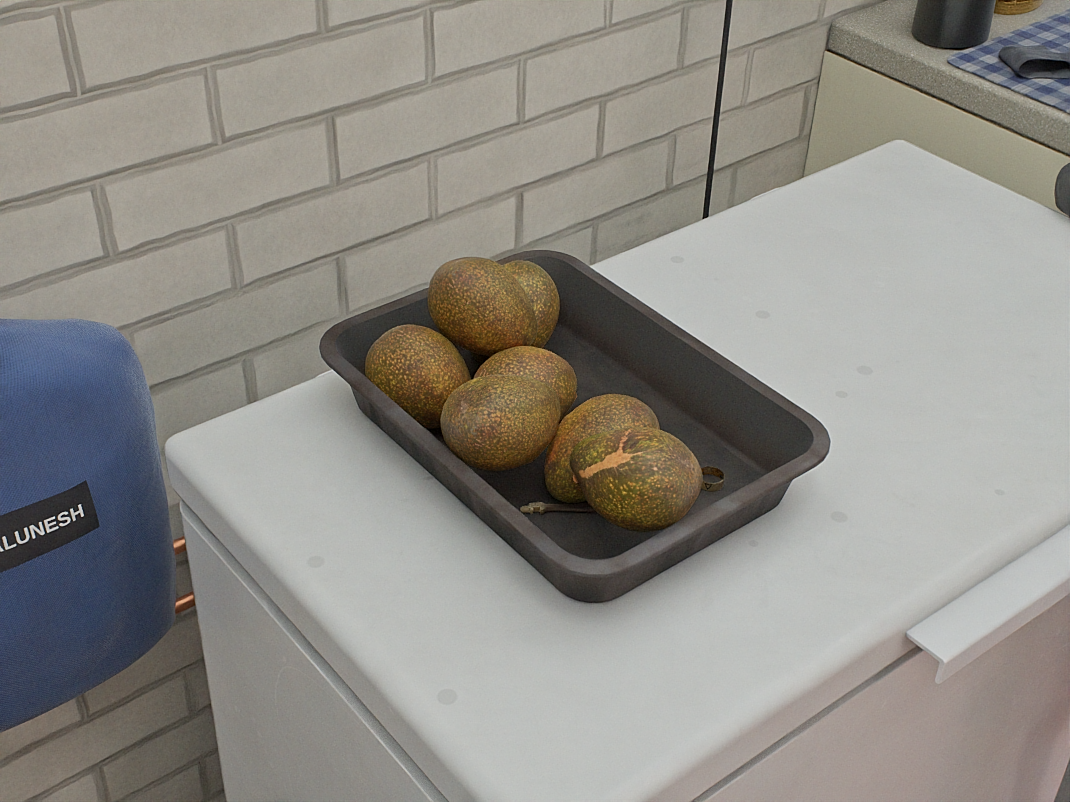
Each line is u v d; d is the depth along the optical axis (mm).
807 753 1012
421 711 913
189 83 1204
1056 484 1110
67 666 1229
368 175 1373
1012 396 1199
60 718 1478
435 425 1113
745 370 1218
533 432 1017
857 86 1706
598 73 1504
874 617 990
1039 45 1609
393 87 1340
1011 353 1249
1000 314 1298
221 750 1322
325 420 1147
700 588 1006
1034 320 1291
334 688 1009
